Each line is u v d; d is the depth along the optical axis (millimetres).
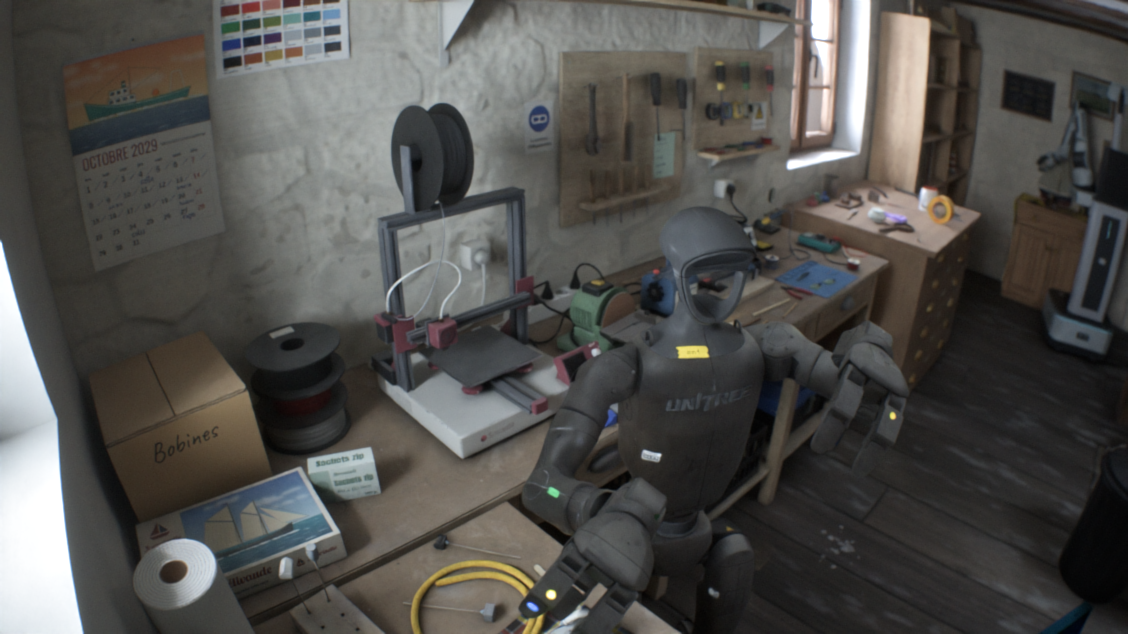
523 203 1329
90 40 837
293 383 1141
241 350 1288
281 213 1254
